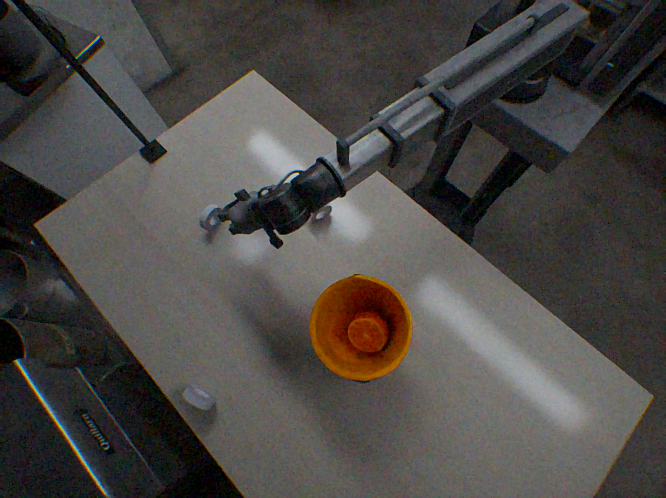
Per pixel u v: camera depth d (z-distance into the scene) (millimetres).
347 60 2171
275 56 2182
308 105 2044
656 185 1856
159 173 962
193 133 1010
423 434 735
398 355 628
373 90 2085
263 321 819
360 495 696
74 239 892
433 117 579
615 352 1552
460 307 831
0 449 610
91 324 1346
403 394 763
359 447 726
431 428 739
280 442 729
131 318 821
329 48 2207
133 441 781
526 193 1838
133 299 837
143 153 971
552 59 728
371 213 919
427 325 816
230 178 957
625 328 1589
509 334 809
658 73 1716
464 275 859
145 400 955
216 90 2083
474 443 729
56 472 598
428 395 762
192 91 2080
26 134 1172
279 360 788
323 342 695
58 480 593
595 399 760
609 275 1679
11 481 595
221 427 739
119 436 765
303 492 698
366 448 726
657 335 1579
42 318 1354
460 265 869
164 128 1710
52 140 1257
